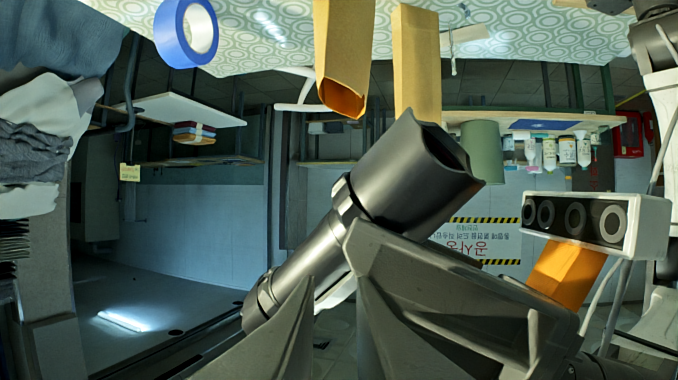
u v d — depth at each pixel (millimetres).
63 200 1291
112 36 869
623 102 2979
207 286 4240
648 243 89
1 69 589
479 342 97
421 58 470
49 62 693
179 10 376
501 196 3898
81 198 4368
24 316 1024
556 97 3198
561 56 568
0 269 762
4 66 576
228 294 3966
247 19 512
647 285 289
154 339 2378
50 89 727
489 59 2483
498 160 1506
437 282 105
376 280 106
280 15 505
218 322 2910
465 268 99
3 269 769
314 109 1482
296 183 4256
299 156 4340
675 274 260
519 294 91
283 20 523
